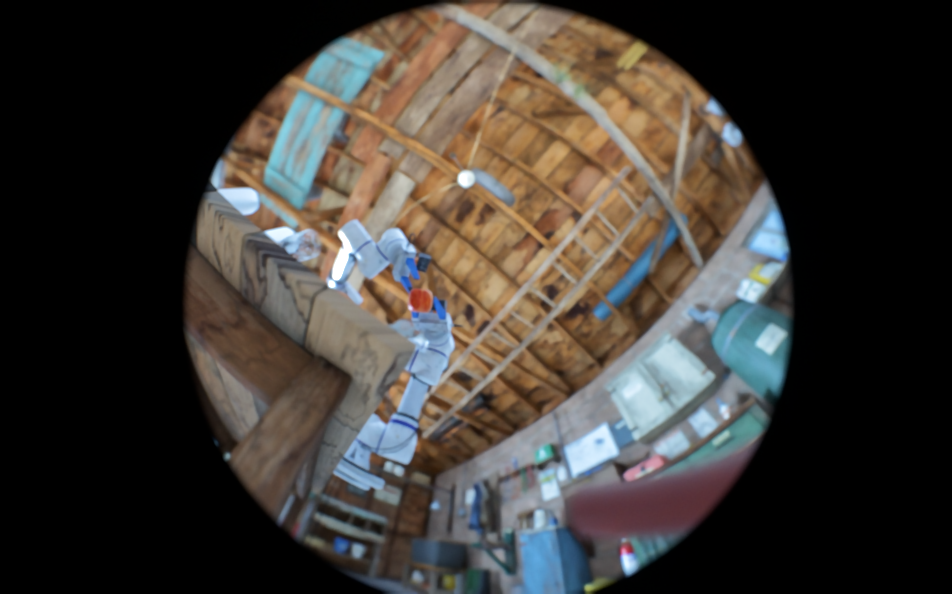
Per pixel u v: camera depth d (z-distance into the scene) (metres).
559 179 2.282
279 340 0.236
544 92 2.008
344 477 0.660
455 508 2.684
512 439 2.899
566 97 1.891
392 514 2.657
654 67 1.429
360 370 0.276
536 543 1.169
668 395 1.306
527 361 2.917
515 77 2.039
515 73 1.962
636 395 1.574
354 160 2.567
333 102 1.118
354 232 0.733
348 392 0.302
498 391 3.162
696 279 1.777
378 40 1.488
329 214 1.952
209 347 0.148
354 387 0.295
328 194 2.789
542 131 2.176
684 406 1.163
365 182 1.572
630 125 1.823
